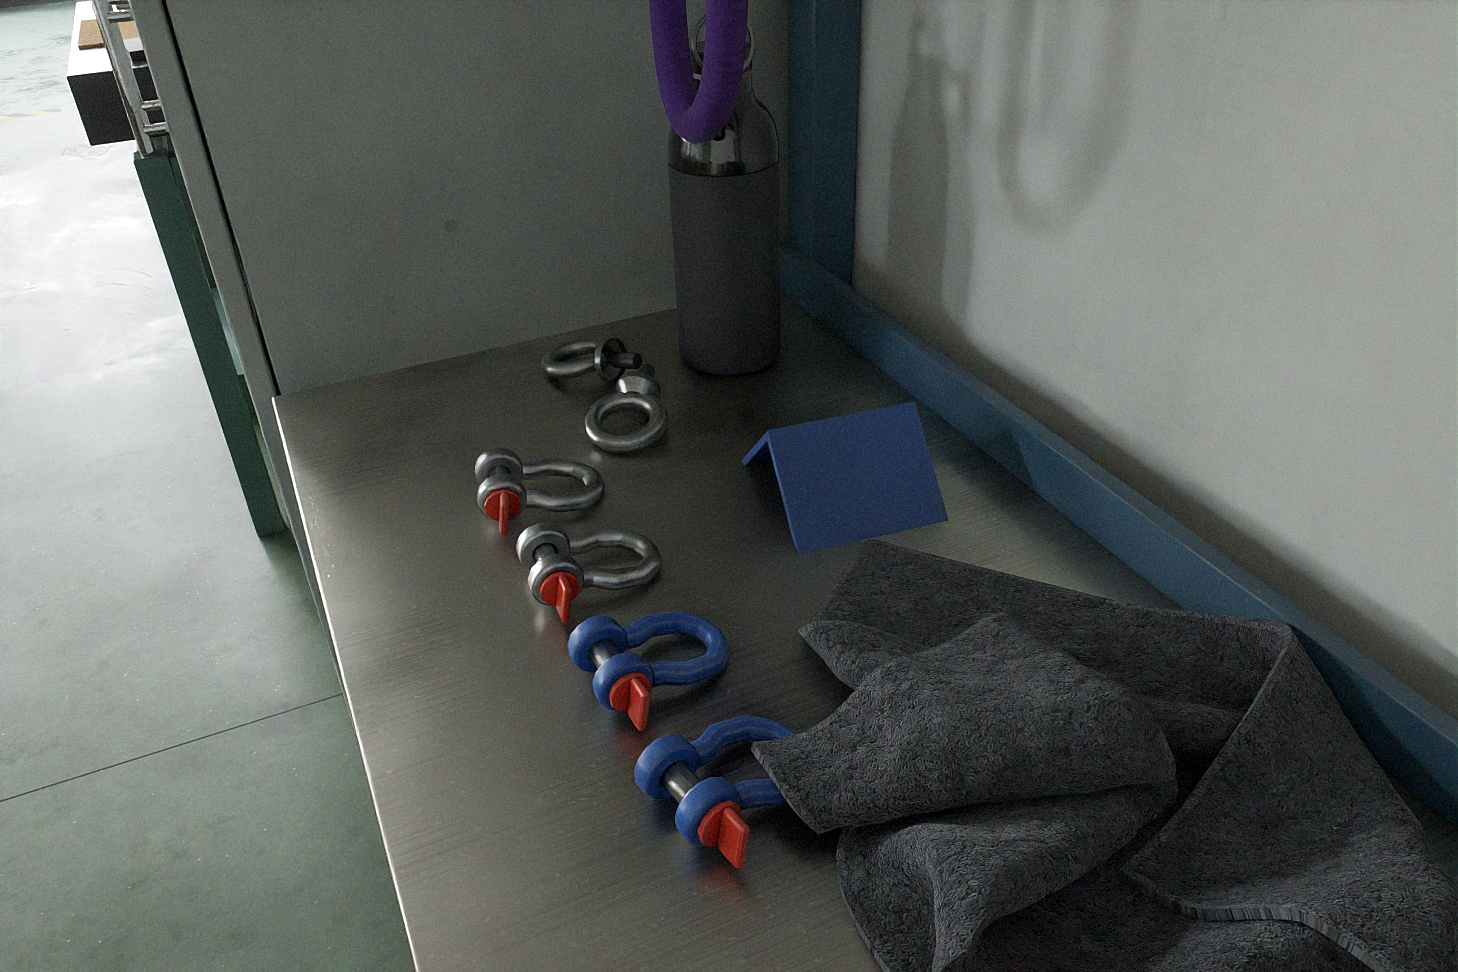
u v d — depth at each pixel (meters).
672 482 0.665
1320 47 0.466
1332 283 0.490
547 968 0.404
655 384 0.718
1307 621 0.495
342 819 1.549
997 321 0.723
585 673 0.531
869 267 0.856
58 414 2.530
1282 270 0.512
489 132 0.792
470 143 0.790
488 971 0.403
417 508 0.650
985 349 0.744
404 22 0.733
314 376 0.826
